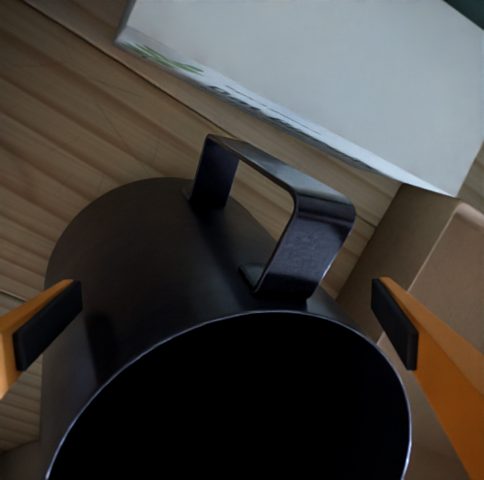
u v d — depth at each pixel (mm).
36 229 213
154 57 177
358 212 260
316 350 187
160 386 241
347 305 259
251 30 145
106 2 198
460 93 173
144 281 123
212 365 249
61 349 125
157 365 246
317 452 166
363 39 157
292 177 114
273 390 206
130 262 136
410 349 93
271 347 225
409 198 252
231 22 143
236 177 234
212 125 224
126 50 195
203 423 210
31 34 193
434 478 282
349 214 101
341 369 167
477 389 67
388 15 157
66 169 210
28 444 235
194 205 175
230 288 112
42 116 202
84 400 98
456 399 75
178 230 149
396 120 168
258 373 222
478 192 281
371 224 266
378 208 263
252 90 150
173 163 223
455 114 174
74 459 156
